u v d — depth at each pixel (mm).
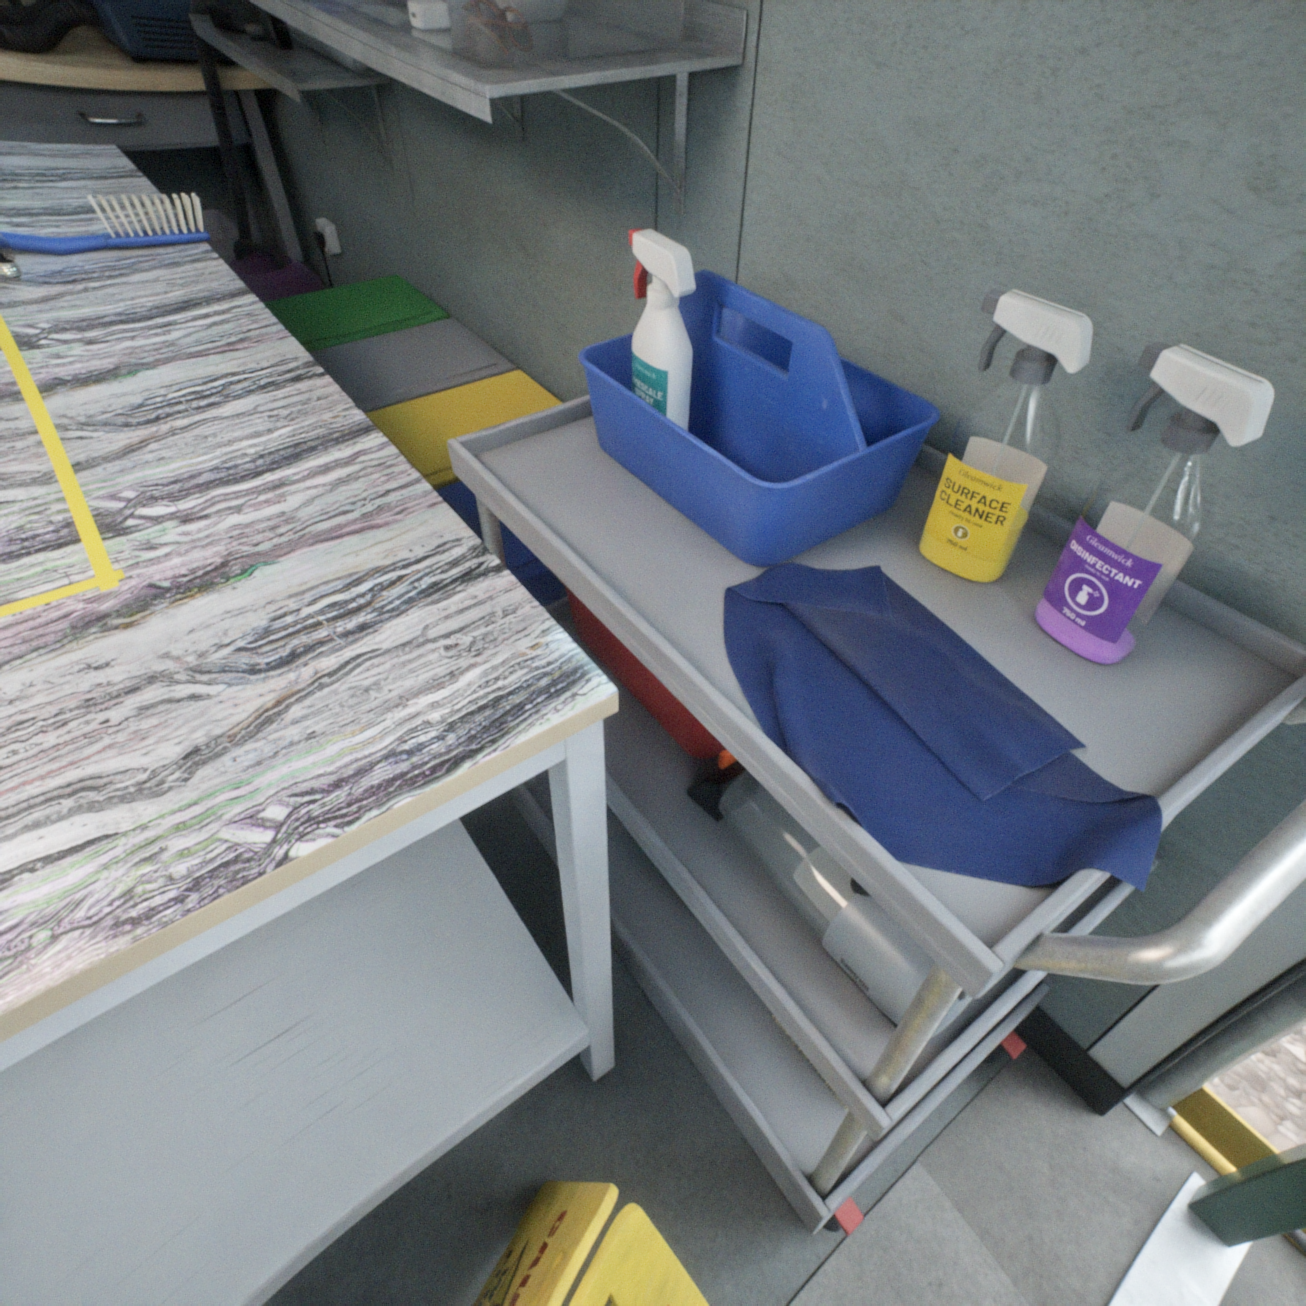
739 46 1019
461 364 1795
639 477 966
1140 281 761
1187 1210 1212
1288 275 682
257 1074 1089
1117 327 792
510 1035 1125
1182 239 724
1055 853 611
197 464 911
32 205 1471
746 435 941
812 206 1030
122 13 2265
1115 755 682
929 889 590
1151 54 702
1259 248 689
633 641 774
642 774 1058
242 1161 1022
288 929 1230
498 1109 1096
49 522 829
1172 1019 1091
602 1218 670
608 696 672
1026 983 848
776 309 824
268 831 576
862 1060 815
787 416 871
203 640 712
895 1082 742
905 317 982
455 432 1587
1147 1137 1269
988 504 779
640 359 908
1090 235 780
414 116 1833
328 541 816
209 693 668
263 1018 1139
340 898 1267
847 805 594
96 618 730
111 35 2325
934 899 558
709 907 901
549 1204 982
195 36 2235
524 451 1015
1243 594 798
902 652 759
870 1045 825
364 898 1267
